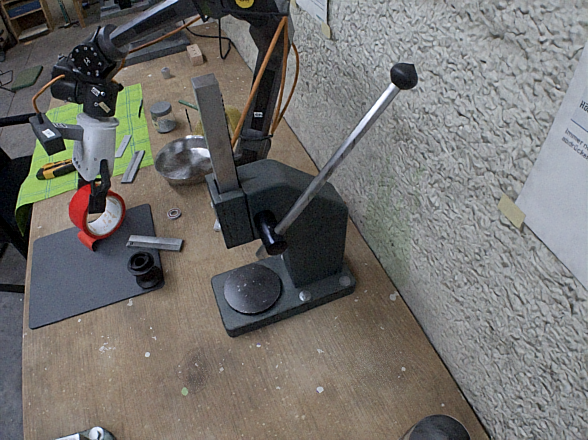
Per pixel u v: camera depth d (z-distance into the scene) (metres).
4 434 1.258
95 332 0.604
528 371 0.381
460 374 0.529
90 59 0.521
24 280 1.751
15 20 3.969
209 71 1.167
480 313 0.444
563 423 0.336
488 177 0.365
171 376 0.554
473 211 0.404
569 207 0.272
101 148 0.605
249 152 0.619
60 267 0.689
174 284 0.662
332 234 0.537
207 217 0.762
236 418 0.512
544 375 0.357
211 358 0.572
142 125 0.988
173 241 0.711
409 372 0.544
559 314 0.315
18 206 0.807
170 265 0.689
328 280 0.621
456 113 0.380
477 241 0.407
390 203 0.583
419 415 0.502
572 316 0.300
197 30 1.405
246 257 0.695
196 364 0.566
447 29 0.345
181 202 0.793
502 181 0.348
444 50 0.362
